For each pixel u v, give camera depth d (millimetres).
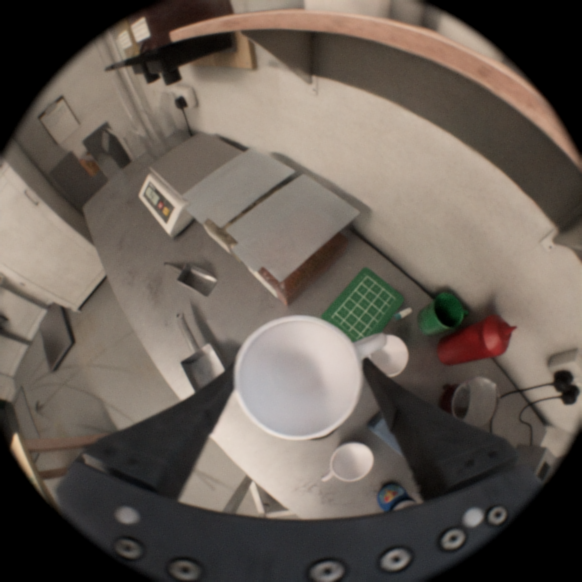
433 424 79
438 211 386
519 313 346
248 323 552
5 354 1168
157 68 285
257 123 576
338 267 592
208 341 540
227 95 544
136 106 1170
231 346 534
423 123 275
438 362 489
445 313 501
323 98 370
